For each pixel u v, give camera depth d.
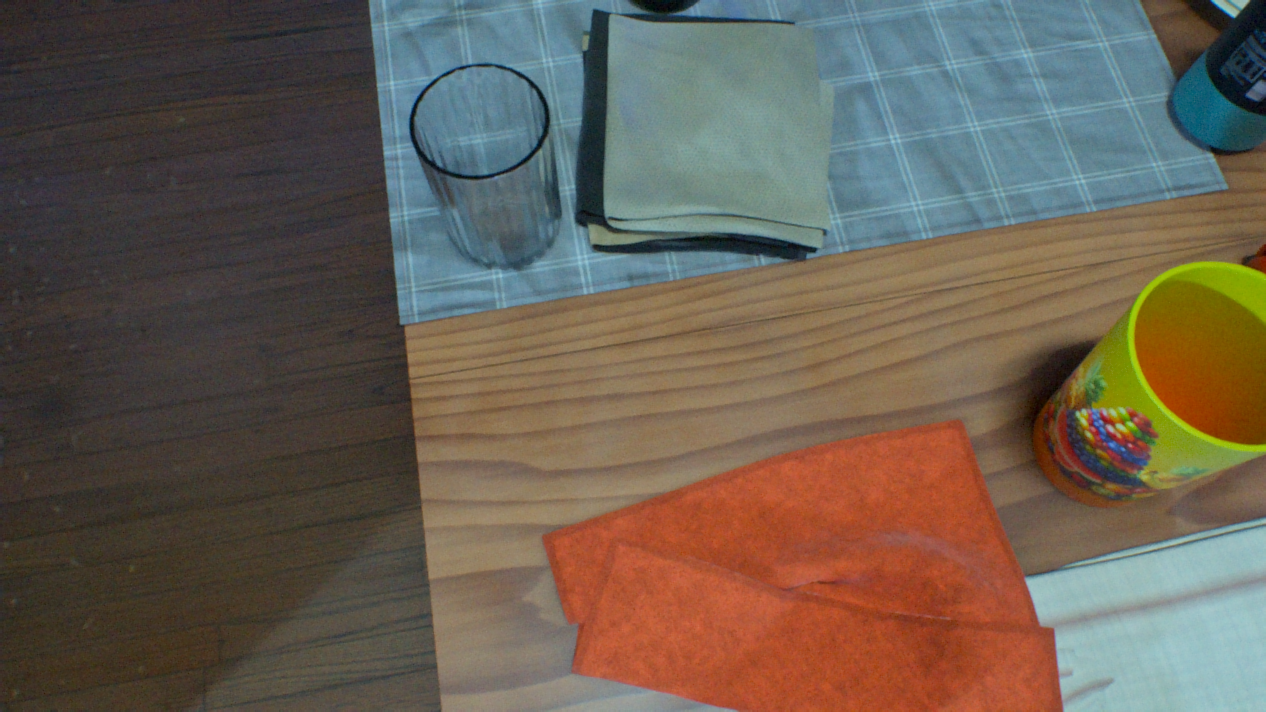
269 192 1.640
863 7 0.606
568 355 0.519
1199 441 0.373
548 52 0.594
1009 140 0.568
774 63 0.575
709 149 0.551
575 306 0.530
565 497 0.490
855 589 0.465
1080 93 0.581
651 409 0.507
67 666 1.350
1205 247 0.543
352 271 1.582
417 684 1.339
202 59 1.745
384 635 1.364
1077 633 0.453
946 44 0.595
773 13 0.605
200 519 1.428
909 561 0.451
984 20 0.602
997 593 0.445
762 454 0.498
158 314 1.554
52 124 1.693
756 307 0.530
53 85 1.725
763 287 0.534
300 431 1.479
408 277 0.536
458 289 0.533
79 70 1.737
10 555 1.409
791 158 0.550
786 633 0.458
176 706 1.329
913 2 0.607
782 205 0.536
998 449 0.499
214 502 1.438
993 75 0.586
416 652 1.355
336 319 1.550
